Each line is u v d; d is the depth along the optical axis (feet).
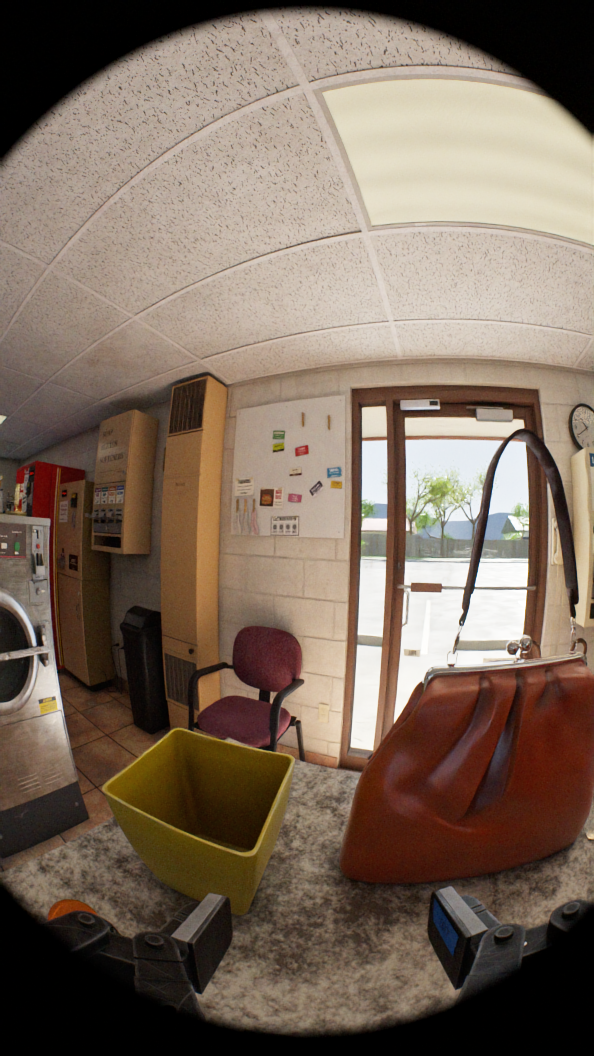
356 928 0.751
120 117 1.234
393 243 3.316
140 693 6.897
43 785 2.784
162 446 8.469
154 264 3.526
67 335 4.589
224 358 6.522
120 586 8.969
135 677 6.950
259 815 1.265
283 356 6.497
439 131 1.603
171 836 0.752
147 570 8.490
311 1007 0.370
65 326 4.300
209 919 0.177
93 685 8.128
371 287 4.259
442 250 3.236
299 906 0.886
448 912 0.167
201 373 7.135
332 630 6.553
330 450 6.686
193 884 0.785
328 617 6.596
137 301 4.260
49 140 1.021
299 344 6.029
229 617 7.430
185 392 7.713
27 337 4.133
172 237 3.106
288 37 0.837
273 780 1.296
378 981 0.465
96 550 8.608
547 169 1.442
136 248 3.127
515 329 4.419
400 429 6.604
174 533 7.088
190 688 5.579
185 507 6.996
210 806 1.304
